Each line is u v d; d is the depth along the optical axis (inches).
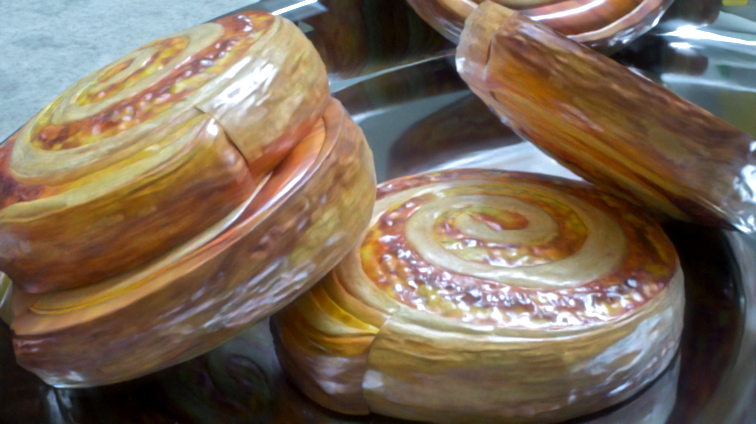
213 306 19.77
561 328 20.76
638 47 30.00
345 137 21.24
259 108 21.02
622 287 21.37
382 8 29.74
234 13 28.63
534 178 23.63
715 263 24.06
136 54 22.94
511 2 28.38
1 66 30.03
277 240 20.01
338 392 20.97
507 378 20.57
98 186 20.53
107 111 21.58
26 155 21.88
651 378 21.61
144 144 20.74
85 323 19.86
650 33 30.38
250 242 19.85
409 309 21.03
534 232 21.98
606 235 22.17
